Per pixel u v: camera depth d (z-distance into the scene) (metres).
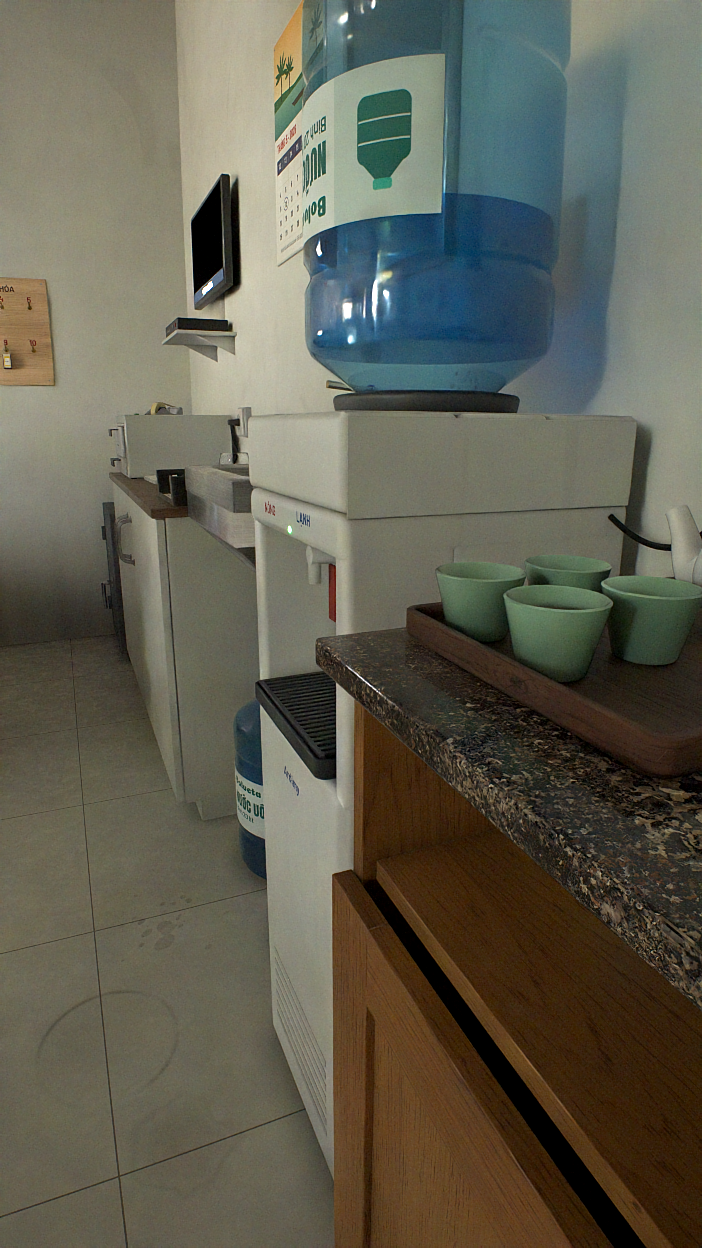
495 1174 0.342
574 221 0.780
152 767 1.939
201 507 1.209
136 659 2.322
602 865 0.235
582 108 0.746
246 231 2.009
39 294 2.709
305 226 0.671
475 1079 0.366
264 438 0.766
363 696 0.416
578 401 0.809
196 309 2.535
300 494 0.670
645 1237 0.285
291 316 1.717
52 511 2.948
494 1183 0.344
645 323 0.704
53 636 3.081
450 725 0.346
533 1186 0.310
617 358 0.745
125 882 1.444
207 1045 1.055
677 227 0.653
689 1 0.605
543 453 0.643
